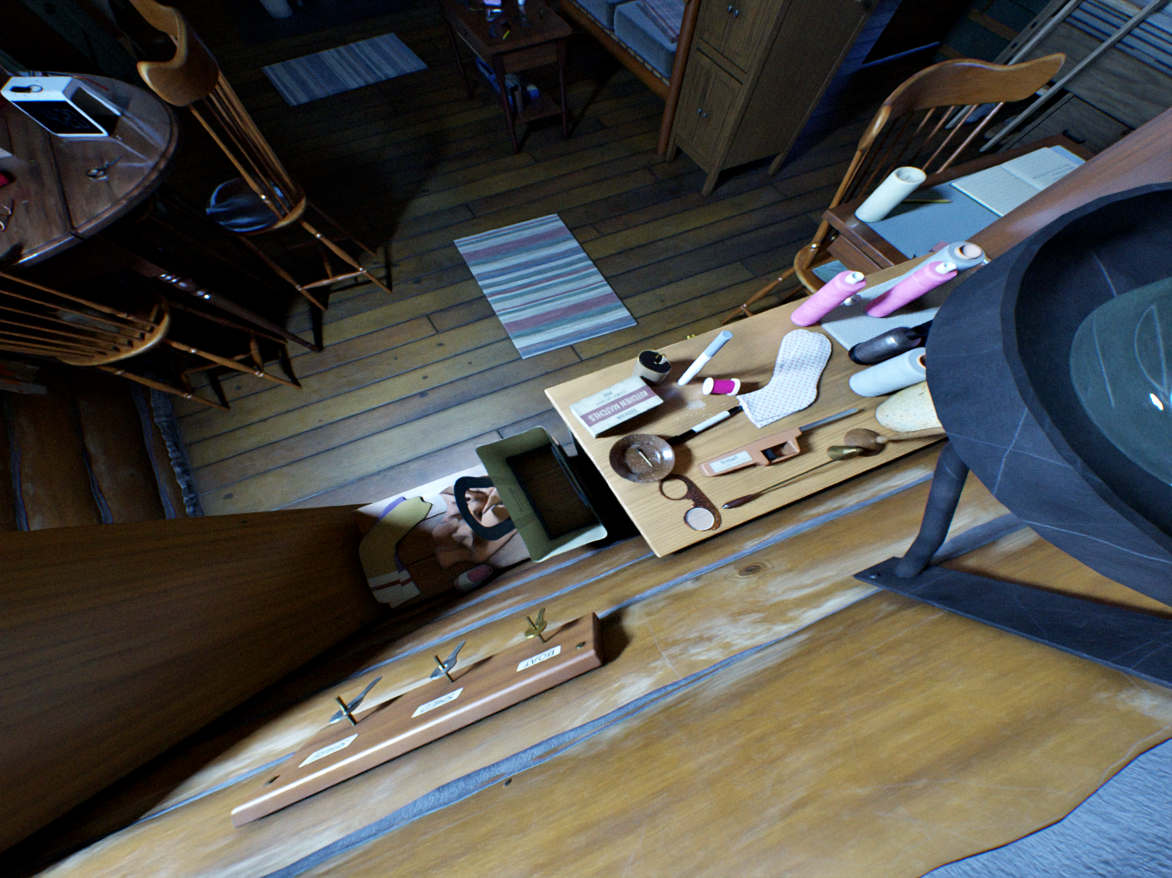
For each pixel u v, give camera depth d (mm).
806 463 402
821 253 1031
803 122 1470
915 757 102
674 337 1450
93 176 749
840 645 156
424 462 1297
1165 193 68
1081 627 116
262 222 1097
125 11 2243
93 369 1109
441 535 730
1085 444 64
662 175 1739
